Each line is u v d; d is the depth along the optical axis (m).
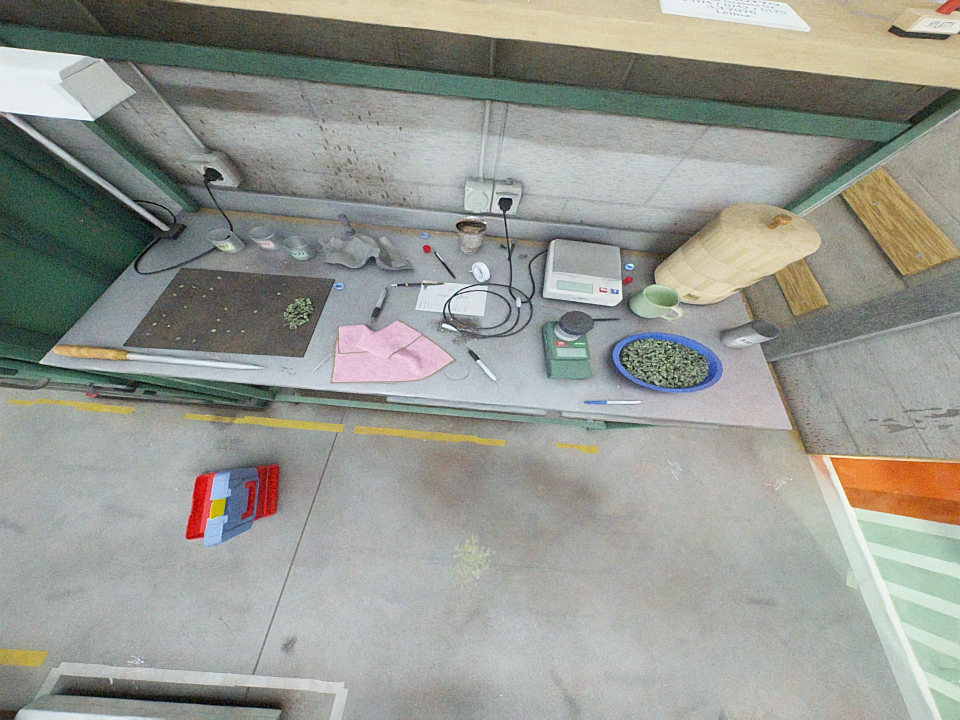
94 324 0.614
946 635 1.122
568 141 0.562
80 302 0.697
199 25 0.441
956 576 1.217
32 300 0.622
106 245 0.729
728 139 0.535
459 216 0.750
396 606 1.066
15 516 1.123
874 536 1.270
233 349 0.603
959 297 1.013
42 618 0.996
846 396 1.310
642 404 0.603
